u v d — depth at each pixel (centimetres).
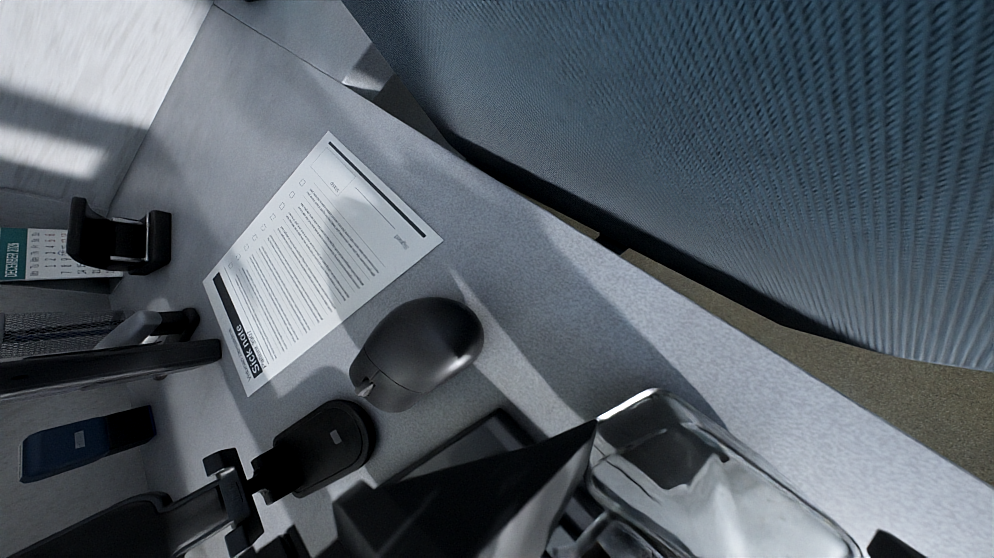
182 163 35.5
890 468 7.9
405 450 15.4
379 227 18.1
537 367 12.7
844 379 56.5
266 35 28.7
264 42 28.7
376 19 12.3
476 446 12.1
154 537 11.4
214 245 28.9
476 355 12.2
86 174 44.7
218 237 28.6
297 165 23.4
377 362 12.1
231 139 29.7
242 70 30.4
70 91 36.9
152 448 30.4
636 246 20.8
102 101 39.2
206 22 37.1
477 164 26.4
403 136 18.1
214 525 12.1
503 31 8.4
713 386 9.8
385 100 59.4
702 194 9.6
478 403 13.8
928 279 7.2
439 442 14.5
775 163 6.9
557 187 17.5
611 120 9.1
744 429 9.4
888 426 8.0
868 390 54.9
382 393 12.5
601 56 7.1
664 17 5.5
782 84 5.3
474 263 14.7
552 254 12.9
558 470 5.7
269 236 24.0
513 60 9.3
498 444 11.8
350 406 16.6
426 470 12.8
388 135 18.8
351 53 21.7
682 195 10.4
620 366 11.2
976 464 48.6
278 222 23.6
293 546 5.0
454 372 11.8
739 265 12.5
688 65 6.0
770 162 7.0
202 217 31.0
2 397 16.0
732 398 9.6
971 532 7.2
